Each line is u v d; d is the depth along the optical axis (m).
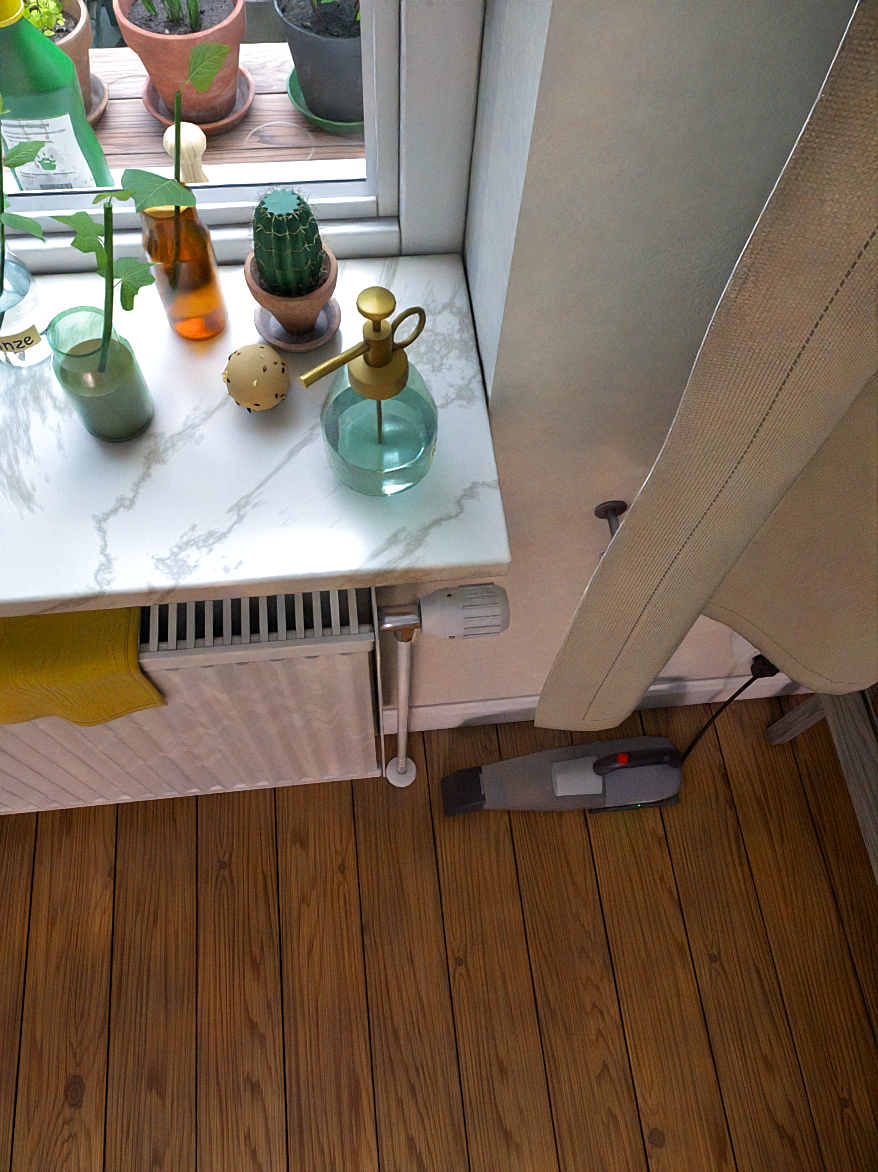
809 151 0.225
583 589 1.061
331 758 1.192
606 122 0.482
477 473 0.670
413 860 1.407
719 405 0.318
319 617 0.821
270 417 0.684
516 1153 1.245
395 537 0.644
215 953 1.338
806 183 0.234
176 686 0.871
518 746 1.492
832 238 0.249
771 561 0.602
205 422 0.679
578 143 0.492
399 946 1.352
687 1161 1.250
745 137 0.501
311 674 0.878
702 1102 1.282
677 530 0.400
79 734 0.988
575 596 1.078
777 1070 1.303
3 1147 1.223
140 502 0.647
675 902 1.397
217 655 0.808
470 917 1.374
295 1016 1.306
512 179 0.543
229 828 1.416
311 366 0.706
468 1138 1.250
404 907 1.376
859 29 0.197
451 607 0.853
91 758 1.063
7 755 1.029
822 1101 1.288
